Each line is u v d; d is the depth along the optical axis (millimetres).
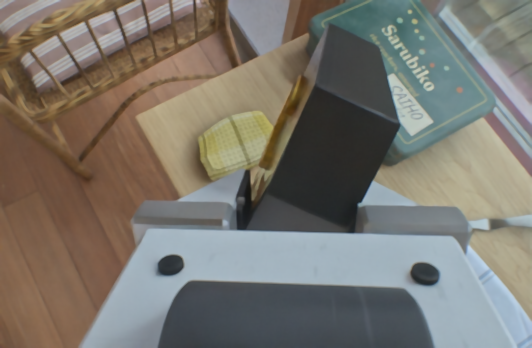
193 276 89
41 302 1035
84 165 1077
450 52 458
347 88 129
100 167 1158
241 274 89
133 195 1140
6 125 1173
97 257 1080
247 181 148
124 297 84
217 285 69
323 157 124
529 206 468
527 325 425
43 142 857
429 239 98
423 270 86
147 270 91
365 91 134
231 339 58
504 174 479
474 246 448
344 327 59
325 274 88
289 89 491
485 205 464
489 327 74
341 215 126
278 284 70
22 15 830
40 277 1053
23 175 1132
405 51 454
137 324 78
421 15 471
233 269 91
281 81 493
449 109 435
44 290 1044
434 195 463
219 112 473
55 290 1047
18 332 1009
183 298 65
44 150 1160
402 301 63
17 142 1161
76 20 611
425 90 440
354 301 63
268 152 174
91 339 75
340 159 124
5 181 1123
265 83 490
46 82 801
